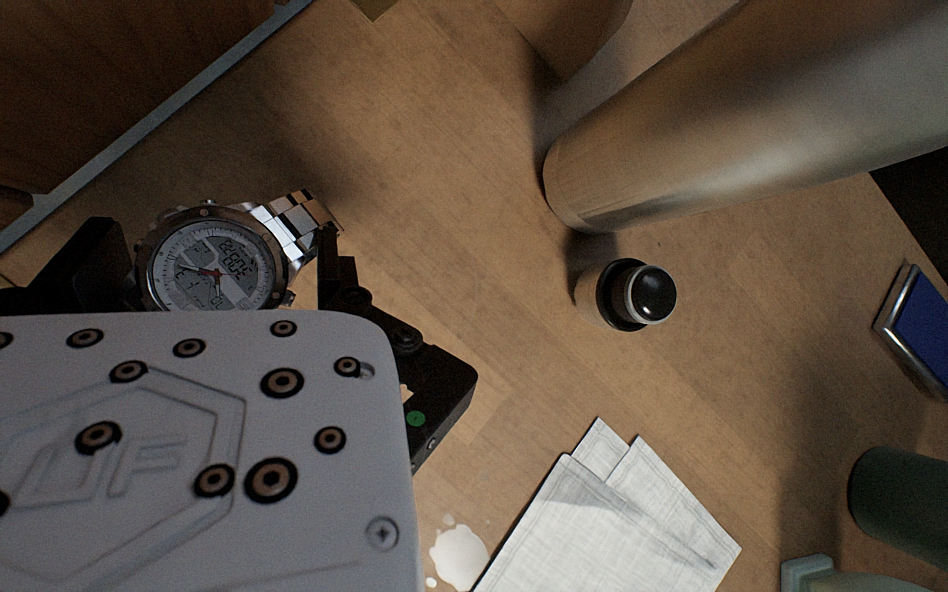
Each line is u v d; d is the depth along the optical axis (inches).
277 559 2.36
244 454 2.79
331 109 8.59
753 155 5.23
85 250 4.94
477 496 9.33
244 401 3.14
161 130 7.67
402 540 2.66
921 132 4.12
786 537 12.11
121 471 2.53
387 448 3.13
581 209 8.79
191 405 3.02
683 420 11.10
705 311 11.41
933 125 4.01
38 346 3.15
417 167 9.10
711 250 11.53
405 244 8.98
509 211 9.73
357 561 2.47
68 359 3.10
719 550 11.17
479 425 9.38
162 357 3.28
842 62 4.07
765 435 11.96
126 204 7.48
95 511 2.37
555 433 9.95
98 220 5.40
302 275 8.34
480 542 9.28
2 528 2.23
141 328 3.48
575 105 10.34
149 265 5.49
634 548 10.30
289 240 6.21
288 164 8.31
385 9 8.93
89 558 2.20
